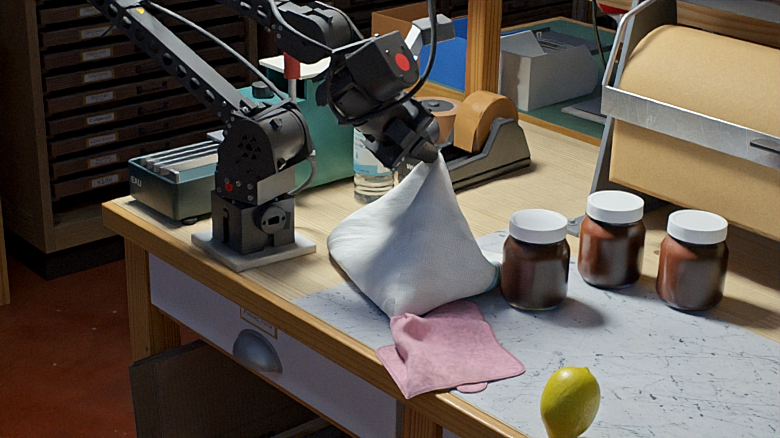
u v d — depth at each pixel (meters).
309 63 1.657
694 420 1.438
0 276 3.655
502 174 2.131
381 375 1.547
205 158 1.924
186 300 1.912
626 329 1.636
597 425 1.424
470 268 1.653
